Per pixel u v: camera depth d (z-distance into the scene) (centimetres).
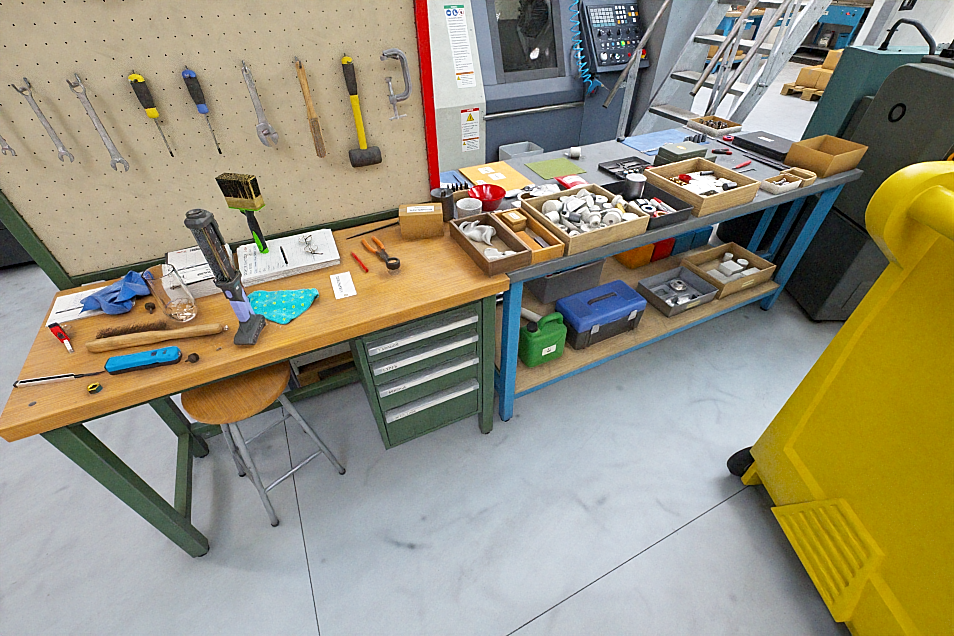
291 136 131.7
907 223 90.1
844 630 133.3
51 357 105.0
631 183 166.6
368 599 139.8
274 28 114.4
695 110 578.2
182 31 106.8
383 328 124.2
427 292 125.2
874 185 200.8
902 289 101.2
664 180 168.7
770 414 196.0
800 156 193.8
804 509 130.5
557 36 320.9
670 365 219.3
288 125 129.5
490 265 127.6
